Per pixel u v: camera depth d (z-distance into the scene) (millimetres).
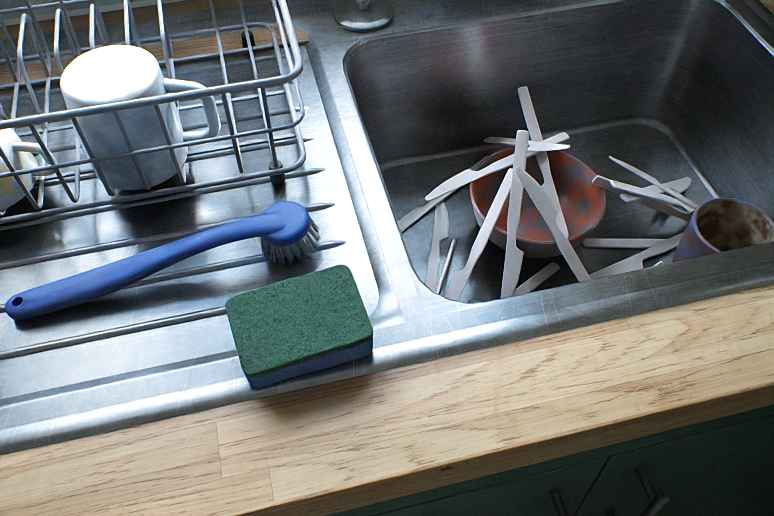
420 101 853
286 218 571
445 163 912
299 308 511
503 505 710
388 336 538
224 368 522
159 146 567
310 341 498
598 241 824
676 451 711
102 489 470
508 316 548
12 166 548
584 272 751
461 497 661
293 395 511
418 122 875
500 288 789
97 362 534
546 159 825
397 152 902
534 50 839
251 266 589
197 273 584
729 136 836
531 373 520
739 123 816
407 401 507
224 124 698
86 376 526
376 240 596
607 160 912
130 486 471
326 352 495
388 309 553
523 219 842
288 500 464
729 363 523
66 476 475
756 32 773
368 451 484
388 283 569
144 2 819
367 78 806
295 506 469
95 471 477
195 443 489
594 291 561
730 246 783
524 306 553
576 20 822
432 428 494
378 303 564
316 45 766
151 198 634
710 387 511
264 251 584
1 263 590
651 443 673
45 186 648
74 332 550
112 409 502
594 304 553
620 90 916
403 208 864
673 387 511
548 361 526
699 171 895
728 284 562
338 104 705
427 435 491
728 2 809
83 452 486
